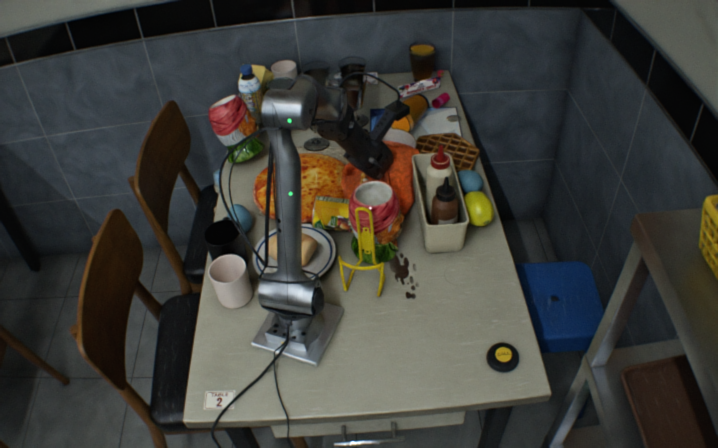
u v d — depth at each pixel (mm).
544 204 2333
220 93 1888
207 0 1647
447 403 1021
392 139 1538
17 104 1837
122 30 1688
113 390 1900
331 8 1696
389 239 1242
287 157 947
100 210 2228
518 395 1020
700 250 615
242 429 1170
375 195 1262
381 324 1159
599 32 1588
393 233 1228
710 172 1098
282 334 1104
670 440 749
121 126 1950
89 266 1236
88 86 1821
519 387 1032
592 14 1621
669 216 659
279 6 1680
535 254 2244
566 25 1755
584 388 911
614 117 1577
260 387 1068
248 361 1112
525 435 1705
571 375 1843
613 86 1555
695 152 1152
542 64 1862
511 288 1201
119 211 1391
